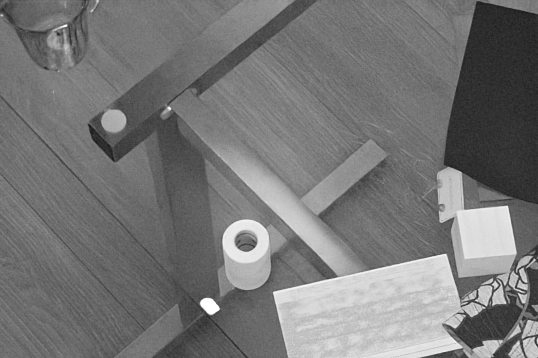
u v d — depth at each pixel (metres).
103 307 2.130
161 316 2.125
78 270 2.154
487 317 1.324
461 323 1.327
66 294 2.139
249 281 1.328
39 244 2.171
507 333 1.315
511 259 1.327
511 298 1.332
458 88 1.432
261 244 1.291
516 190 1.387
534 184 1.390
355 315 1.340
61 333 2.114
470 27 1.462
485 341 1.315
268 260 1.316
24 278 2.149
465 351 1.323
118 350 2.104
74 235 2.177
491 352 1.311
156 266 2.157
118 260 2.160
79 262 2.159
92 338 2.111
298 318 1.341
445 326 1.332
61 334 2.113
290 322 1.339
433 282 1.352
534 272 1.341
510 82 1.435
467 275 1.355
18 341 2.109
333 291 1.351
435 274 1.356
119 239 2.174
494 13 1.468
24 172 2.219
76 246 2.170
